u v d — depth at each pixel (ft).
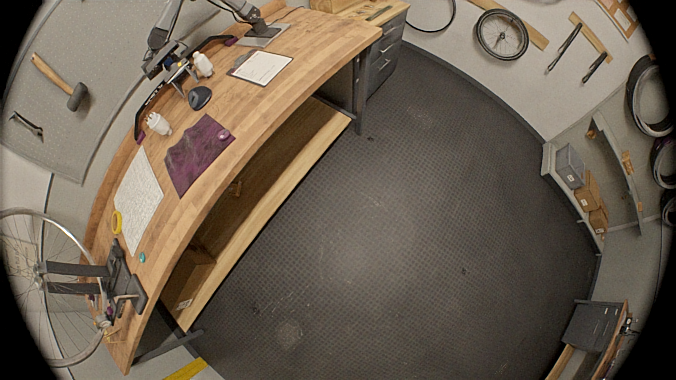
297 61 1.936
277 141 4.250
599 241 2.417
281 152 4.157
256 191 3.923
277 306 3.745
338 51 1.948
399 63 5.684
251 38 2.164
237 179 4.038
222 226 3.732
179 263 2.816
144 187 1.591
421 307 3.528
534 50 2.608
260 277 3.974
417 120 4.942
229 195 3.937
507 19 2.555
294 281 3.921
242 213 3.796
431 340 3.208
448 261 3.798
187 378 2.136
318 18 2.262
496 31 3.153
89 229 1.320
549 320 2.533
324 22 2.206
